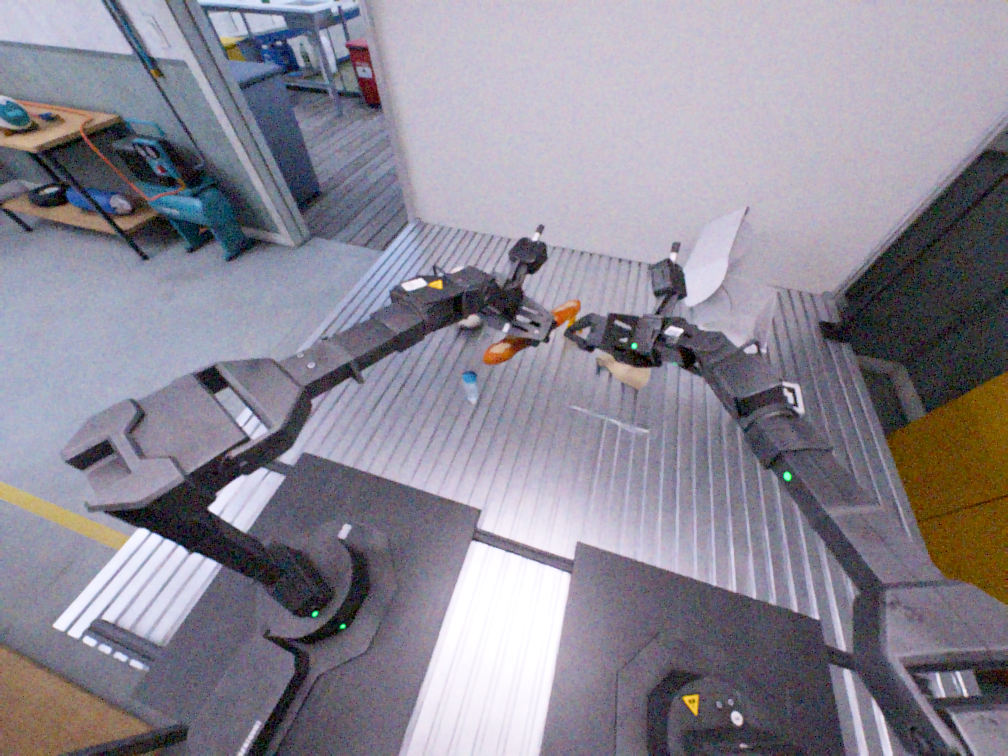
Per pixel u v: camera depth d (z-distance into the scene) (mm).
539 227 525
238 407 1769
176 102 1984
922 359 1763
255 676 459
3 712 953
